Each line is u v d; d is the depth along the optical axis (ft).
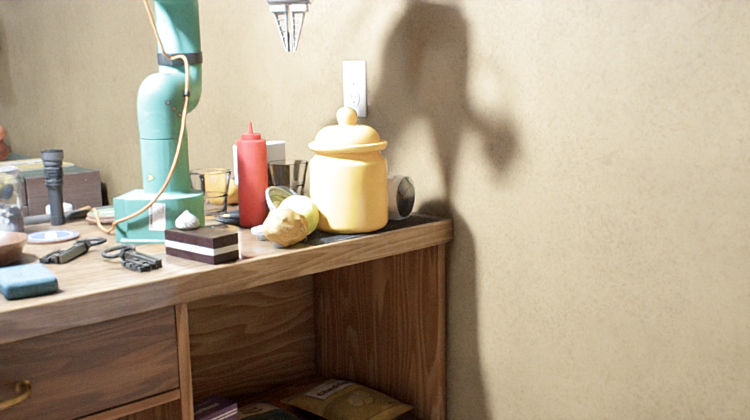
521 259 4.764
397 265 5.460
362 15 5.525
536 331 4.748
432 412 5.385
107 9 8.430
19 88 10.680
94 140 9.090
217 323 5.679
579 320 4.512
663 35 3.937
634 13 4.036
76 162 9.556
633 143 4.129
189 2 4.813
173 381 3.993
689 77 3.866
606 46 4.175
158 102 4.488
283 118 6.354
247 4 6.525
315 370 6.319
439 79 5.070
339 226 4.651
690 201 3.940
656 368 4.191
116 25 8.321
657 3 3.939
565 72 4.378
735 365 3.873
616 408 4.403
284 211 4.352
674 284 4.058
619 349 4.343
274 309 5.992
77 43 9.105
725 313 3.878
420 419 5.463
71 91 9.402
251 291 5.839
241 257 4.203
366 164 4.619
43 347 3.546
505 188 4.787
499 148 4.783
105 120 8.807
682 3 3.846
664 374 4.161
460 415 5.305
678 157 3.958
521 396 4.896
